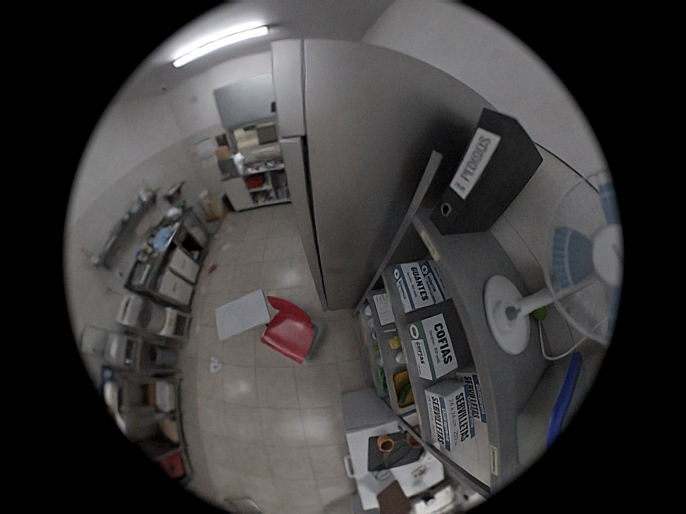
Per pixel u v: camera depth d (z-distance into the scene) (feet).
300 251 7.382
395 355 2.444
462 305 0.770
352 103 0.644
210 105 3.641
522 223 0.849
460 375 1.206
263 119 5.615
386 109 0.685
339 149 0.928
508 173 0.555
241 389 3.468
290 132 0.751
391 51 0.329
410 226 1.856
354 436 1.555
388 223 1.744
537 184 0.574
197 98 2.892
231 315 3.201
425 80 0.469
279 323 4.042
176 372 2.934
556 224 0.467
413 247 2.352
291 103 0.584
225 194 8.217
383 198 1.402
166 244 3.693
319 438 2.774
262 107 4.918
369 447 1.385
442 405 0.863
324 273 2.592
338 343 5.006
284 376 4.087
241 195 7.998
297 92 0.531
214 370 3.544
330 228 1.662
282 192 9.056
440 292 1.814
